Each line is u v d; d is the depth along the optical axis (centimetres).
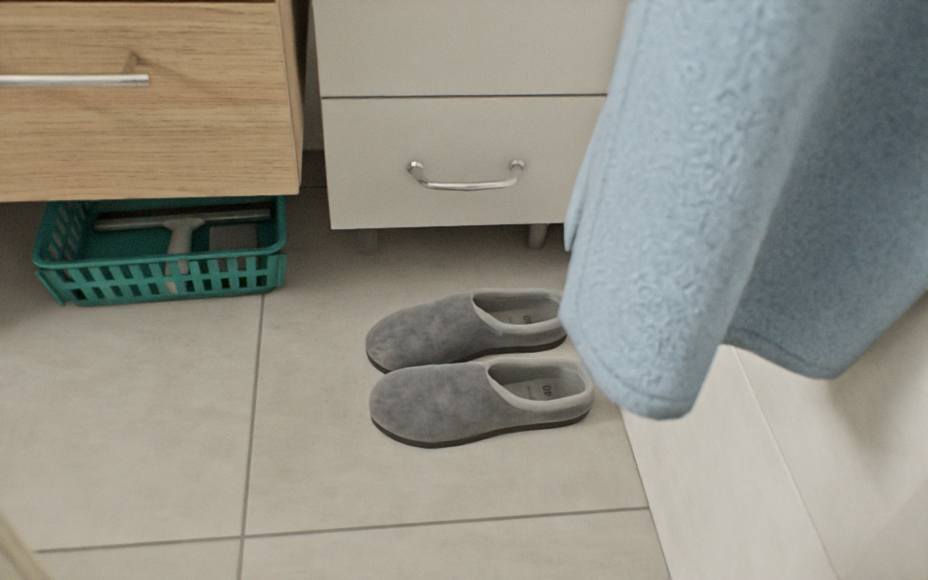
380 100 92.8
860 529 51.5
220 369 101.7
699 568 77.7
